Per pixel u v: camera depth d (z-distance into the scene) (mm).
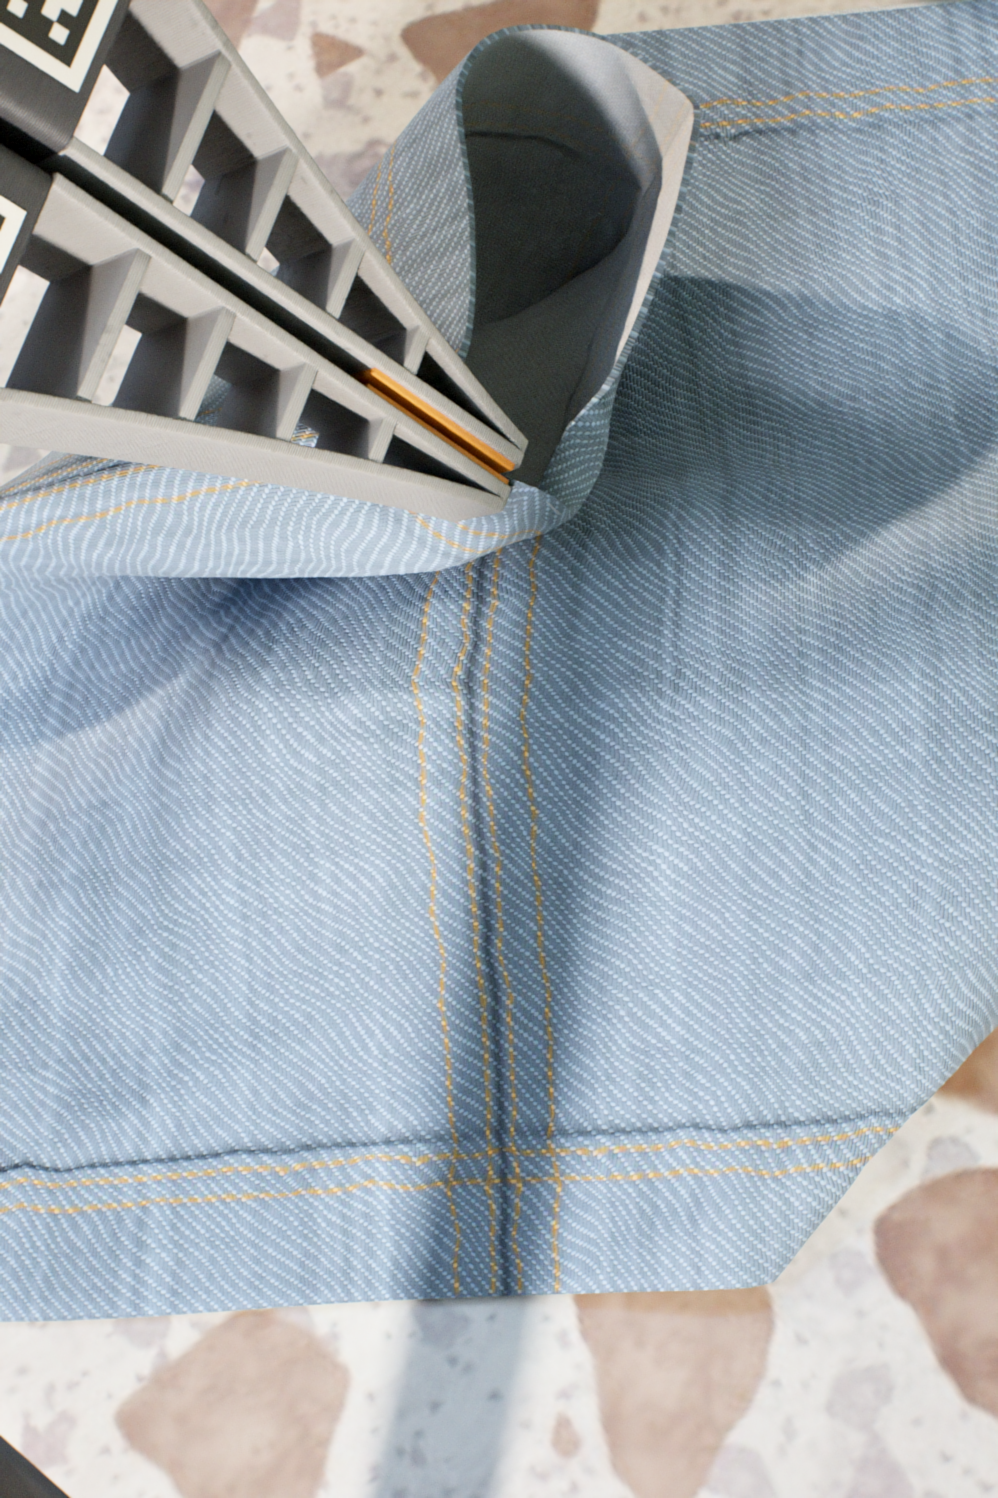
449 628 526
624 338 529
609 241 577
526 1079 517
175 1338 521
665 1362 510
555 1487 504
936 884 505
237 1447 513
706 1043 509
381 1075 522
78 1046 536
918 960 504
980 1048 523
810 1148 504
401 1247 518
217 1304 520
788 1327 509
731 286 581
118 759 547
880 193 585
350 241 488
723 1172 506
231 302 474
